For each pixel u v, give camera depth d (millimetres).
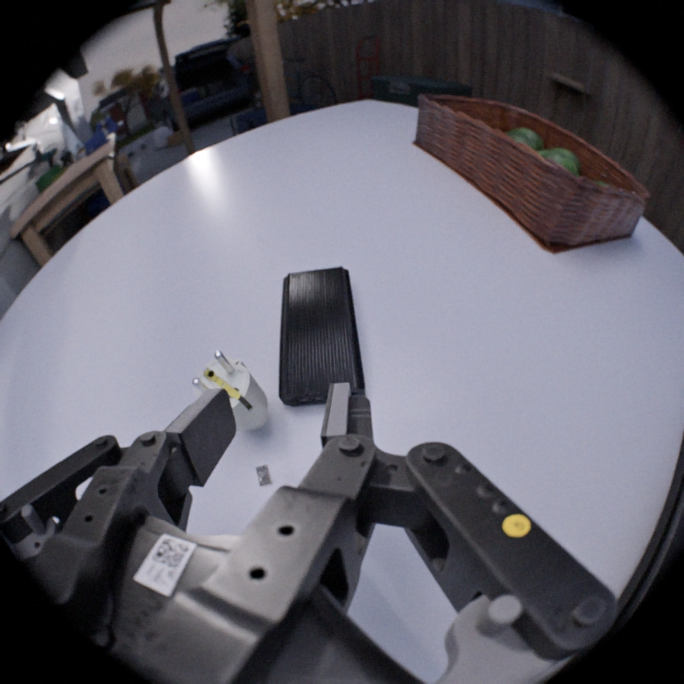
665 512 101
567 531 134
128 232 399
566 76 1095
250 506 169
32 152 669
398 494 57
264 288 279
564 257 286
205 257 318
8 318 343
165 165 2910
